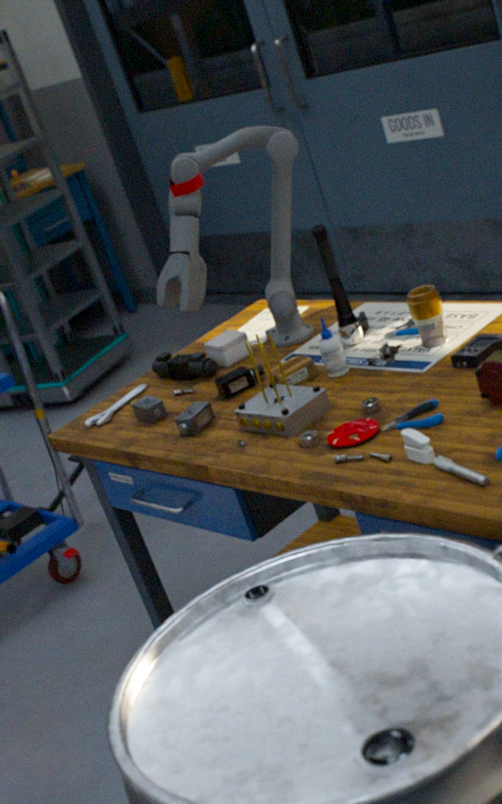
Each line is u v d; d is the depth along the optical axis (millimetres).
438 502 1932
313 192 5536
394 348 2480
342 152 5268
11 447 5522
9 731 3417
